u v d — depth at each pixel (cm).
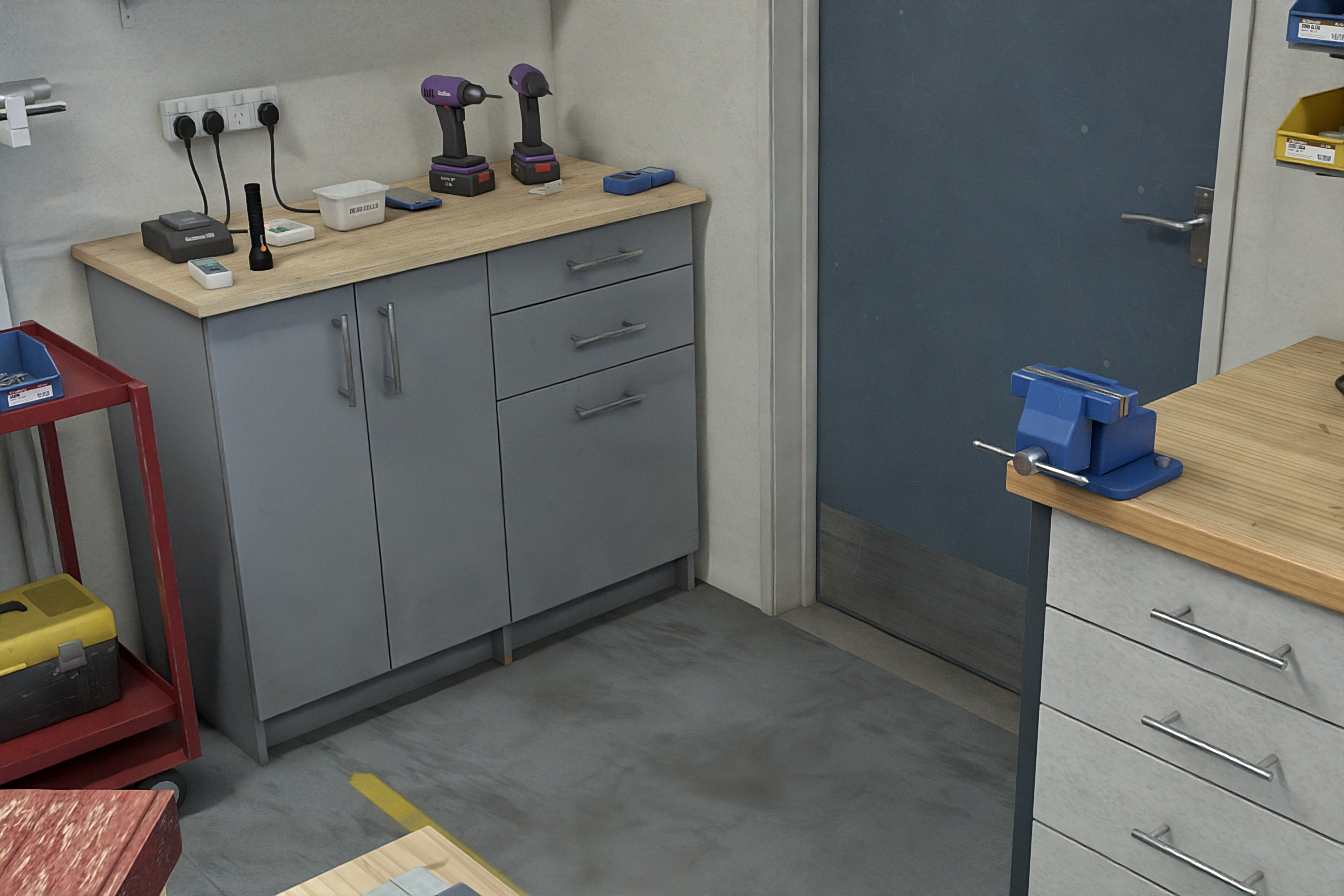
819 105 333.2
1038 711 222.8
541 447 338.4
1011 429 317.0
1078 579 210.0
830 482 359.4
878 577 355.5
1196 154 272.1
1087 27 281.6
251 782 312.6
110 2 310.2
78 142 313.3
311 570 311.0
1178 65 270.4
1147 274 285.1
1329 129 236.3
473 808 303.0
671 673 345.8
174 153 325.8
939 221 317.3
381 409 311.4
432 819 300.1
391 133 355.2
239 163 334.9
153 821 226.6
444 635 335.3
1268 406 225.3
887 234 328.3
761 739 321.8
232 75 329.1
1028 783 227.7
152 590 337.4
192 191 330.2
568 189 348.2
